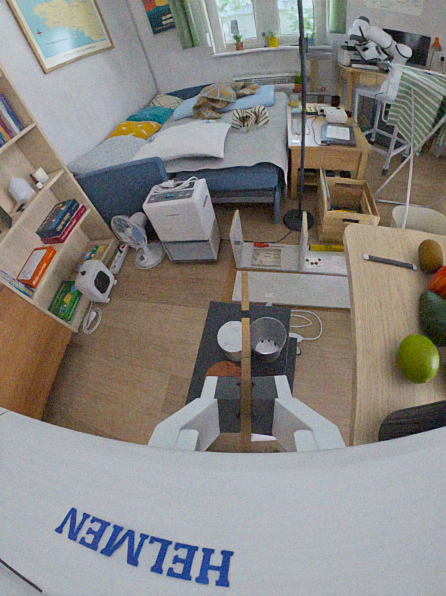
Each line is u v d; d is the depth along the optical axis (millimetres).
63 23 859
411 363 244
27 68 817
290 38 1520
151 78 2037
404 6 826
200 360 639
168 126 1782
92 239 1704
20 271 1123
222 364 614
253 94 1705
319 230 1321
